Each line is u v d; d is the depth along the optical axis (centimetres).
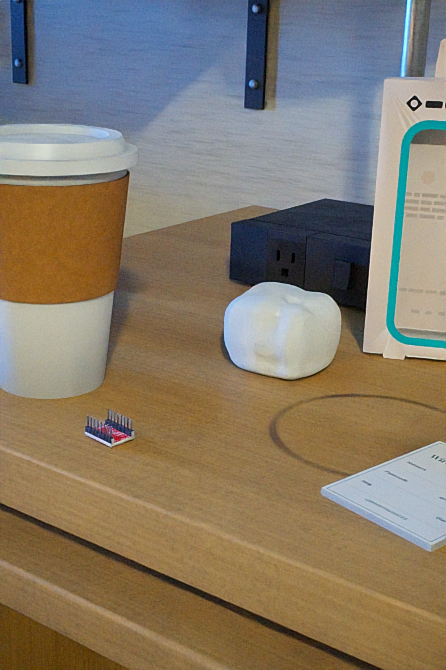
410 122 57.8
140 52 113.4
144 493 44.5
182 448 49.0
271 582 40.4
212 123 110.0
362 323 68.9
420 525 41.9
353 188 101.8
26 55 123.3
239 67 106.2
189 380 57.7
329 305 58.2
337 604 38.7
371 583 38.2
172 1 109.2
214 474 46.5
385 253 60.4
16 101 126.6
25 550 51.1
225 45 106.6
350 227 75.5
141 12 111.9
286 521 42.5
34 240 50.5
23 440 49.3
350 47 98.2
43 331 52.7
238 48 105.7
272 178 107.1
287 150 105.2
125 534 44.8
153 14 111.1
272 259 74.4
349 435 51.1
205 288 75.9
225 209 111.7
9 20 124.0
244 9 104.2
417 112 57.5
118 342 63.6
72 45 119.0
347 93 99.6
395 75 96.2
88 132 55.4
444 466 47.3
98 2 115.1
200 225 96.6
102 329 54.9
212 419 52.5
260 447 49.4
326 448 49.6
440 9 92.1
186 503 43.7
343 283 70.6
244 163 108.8
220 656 43.4
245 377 58.4
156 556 44.0
